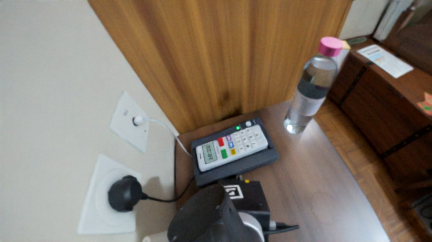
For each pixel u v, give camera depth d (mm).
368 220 198
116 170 161
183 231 81
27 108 84
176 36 240
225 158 279
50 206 87
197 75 313
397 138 682
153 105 329
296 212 239
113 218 138
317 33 285
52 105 106
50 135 100
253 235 124
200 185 277
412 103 559
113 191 140
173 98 349
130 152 207
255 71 338
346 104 1050
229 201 96
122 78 227
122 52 237
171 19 217
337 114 1139
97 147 150
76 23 145
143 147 233
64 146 111
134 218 170
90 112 150
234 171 277
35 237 71
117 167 165
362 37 1608
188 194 303
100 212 125
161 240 146
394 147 709
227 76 333
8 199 63
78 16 148
